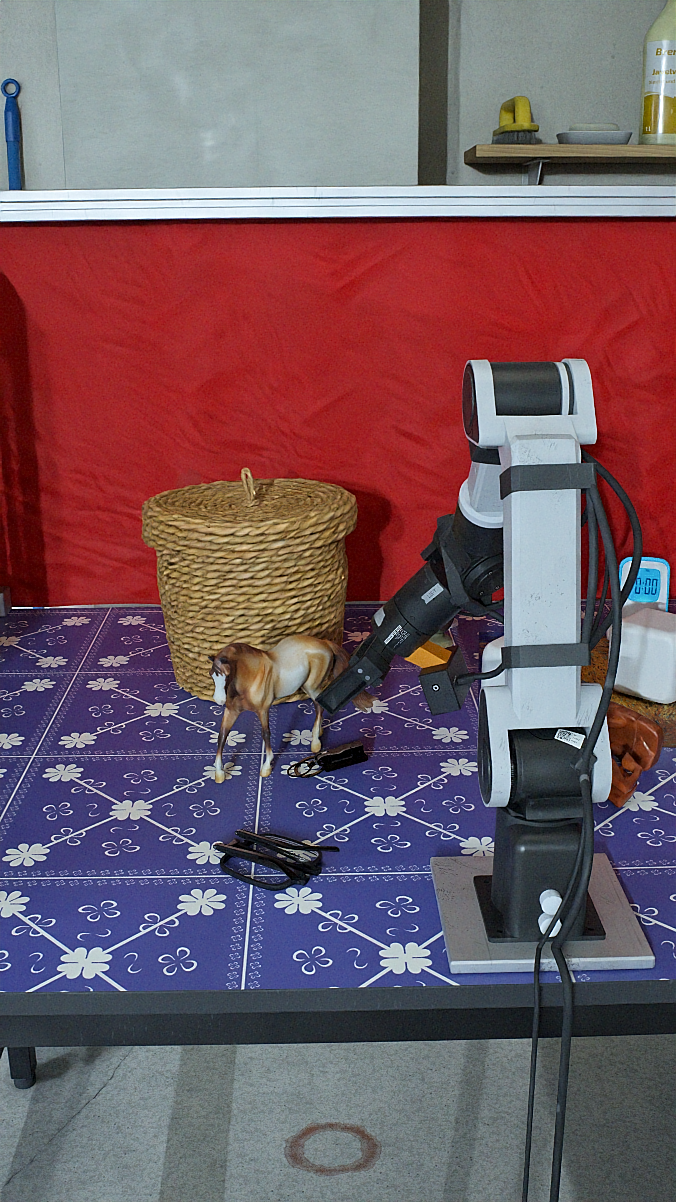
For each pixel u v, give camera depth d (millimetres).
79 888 960
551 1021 854
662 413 1625
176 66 1614
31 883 967
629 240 1560
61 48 1606
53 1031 849
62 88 1621
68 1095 1874
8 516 1655
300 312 1580
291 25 1598
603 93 2044
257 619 1290
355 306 1583
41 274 1558
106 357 1599
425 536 1673
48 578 1683
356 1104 1852
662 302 1581
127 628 1600
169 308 1571
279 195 1488
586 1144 1761
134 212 1490
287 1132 1794
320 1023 851
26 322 1575
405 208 1495
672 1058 1946
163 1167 1725
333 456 1642
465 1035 857
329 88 1623
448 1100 1859
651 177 2087
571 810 862
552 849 842
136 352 1596
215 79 1619
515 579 847
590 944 859
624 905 909
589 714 860
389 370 1609
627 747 1169
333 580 1331
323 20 1597
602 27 2012
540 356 1607
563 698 855
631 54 2025
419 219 1547
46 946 880
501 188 1490
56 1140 1778
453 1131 1792
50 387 1604
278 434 1632
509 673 866
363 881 968
